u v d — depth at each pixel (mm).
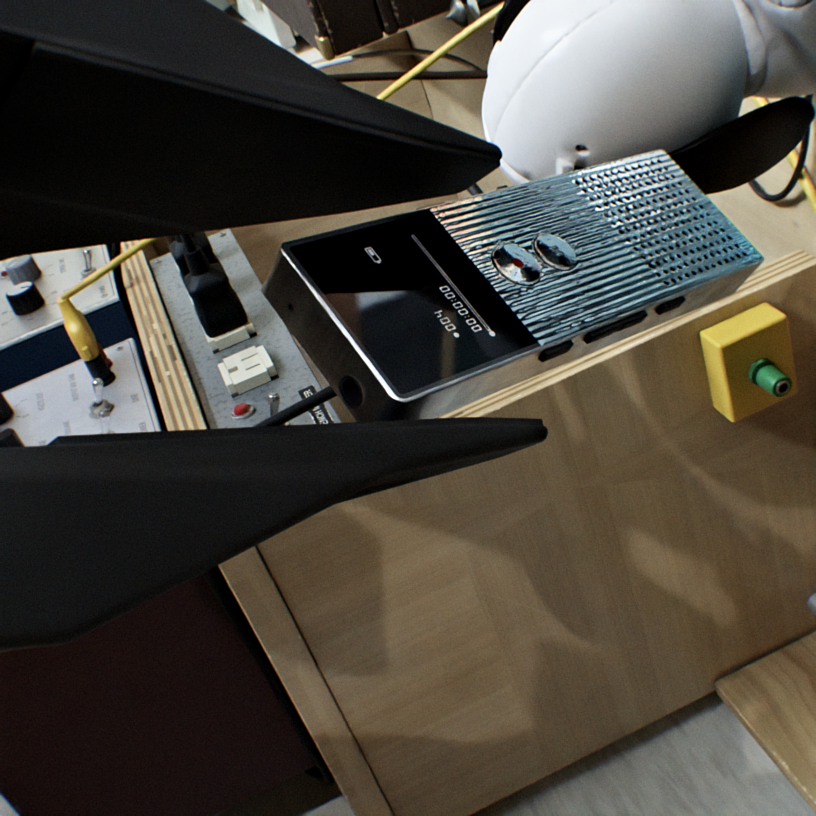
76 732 597
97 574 120
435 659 623
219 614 591
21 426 699
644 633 669
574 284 187
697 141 320
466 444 153
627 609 655
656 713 706
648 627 668
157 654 590
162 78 142
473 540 593
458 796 680
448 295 172
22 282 872
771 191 603
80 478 122
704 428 611
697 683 706
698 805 676
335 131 158
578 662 662
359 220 1230
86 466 122
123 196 171
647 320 198
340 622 589
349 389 164
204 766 640
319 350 164
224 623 595
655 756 712
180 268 724
